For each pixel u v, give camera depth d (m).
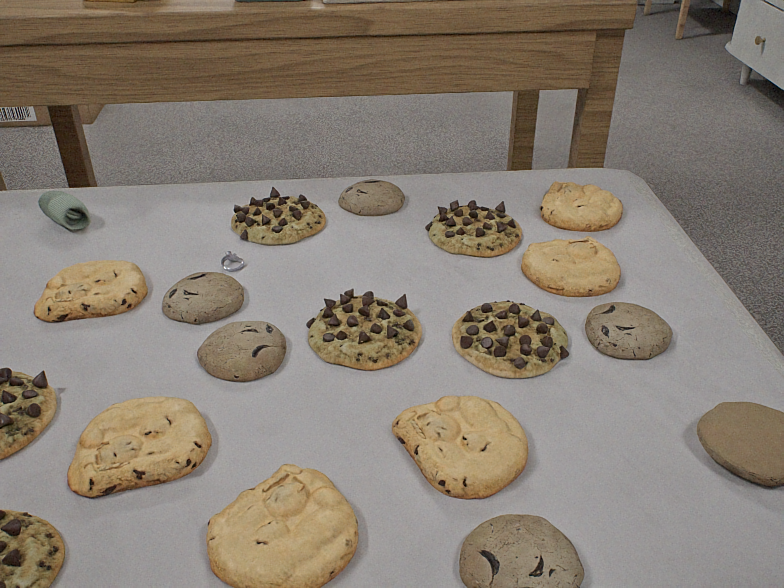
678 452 0.535
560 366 0.613
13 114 2.527
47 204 0.786
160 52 0.929
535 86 0.992
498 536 0.459
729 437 0.525
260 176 2.234
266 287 0.708
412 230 0.794
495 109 2.668
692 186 2.172
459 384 0.595
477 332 0.627
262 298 0.693
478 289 0.704
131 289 0.680
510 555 0.447
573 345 0.635
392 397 0.583
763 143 2.419
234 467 0.525
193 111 2.660
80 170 1.399
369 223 0.807
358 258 0.748
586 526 0.483
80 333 0.651
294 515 0.474
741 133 2.486
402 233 0.789
